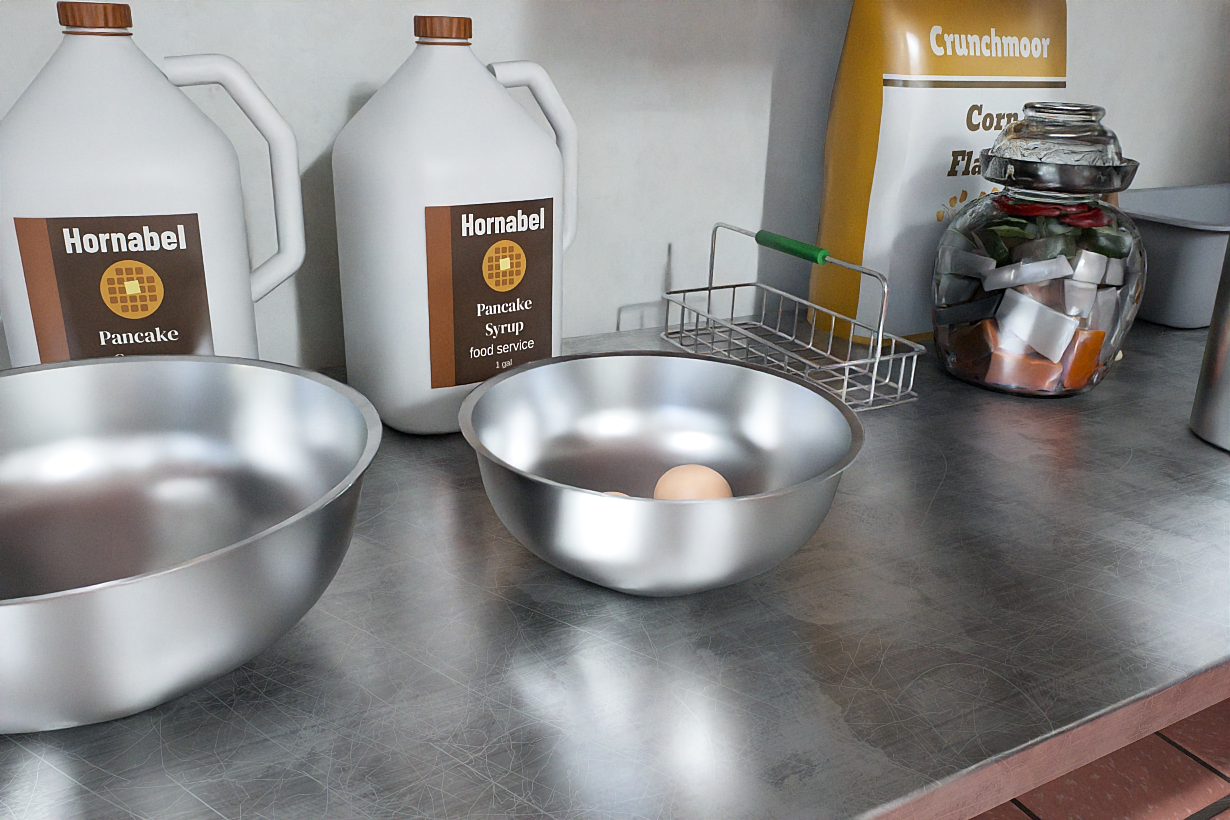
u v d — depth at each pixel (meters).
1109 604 0.535
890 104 0.893
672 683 0.457
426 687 0.448
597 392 0.629
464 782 0.393
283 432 0.536
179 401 0.545
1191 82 1.352
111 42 0.602
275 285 0.697
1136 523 0.627
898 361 0.926
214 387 0.544
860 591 0.538
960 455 0.720
